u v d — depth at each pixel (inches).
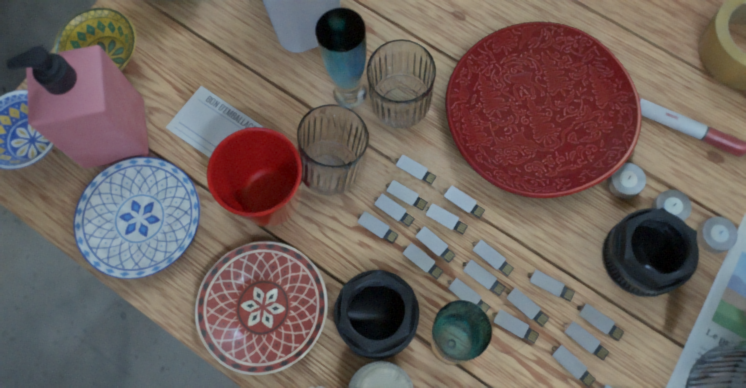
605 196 29.92
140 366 60.53
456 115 30.28
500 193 30.08
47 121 26.24
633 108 30.11
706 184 29.95
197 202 29.52
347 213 29.97
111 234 29.53
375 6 33.16
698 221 29.47
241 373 27.93
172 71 32.35
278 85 32.01
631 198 29.86
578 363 27.54
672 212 29.03
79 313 62.12
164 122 31.54
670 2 32.83
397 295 28.40
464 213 29.84
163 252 29.00
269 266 28.77
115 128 27.73
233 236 29.74
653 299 28.49
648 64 31.82
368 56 32.35
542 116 30.63
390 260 29.26
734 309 28.23
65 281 63.07
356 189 30.30
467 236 29.51
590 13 32.73
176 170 30.01
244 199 29.97
